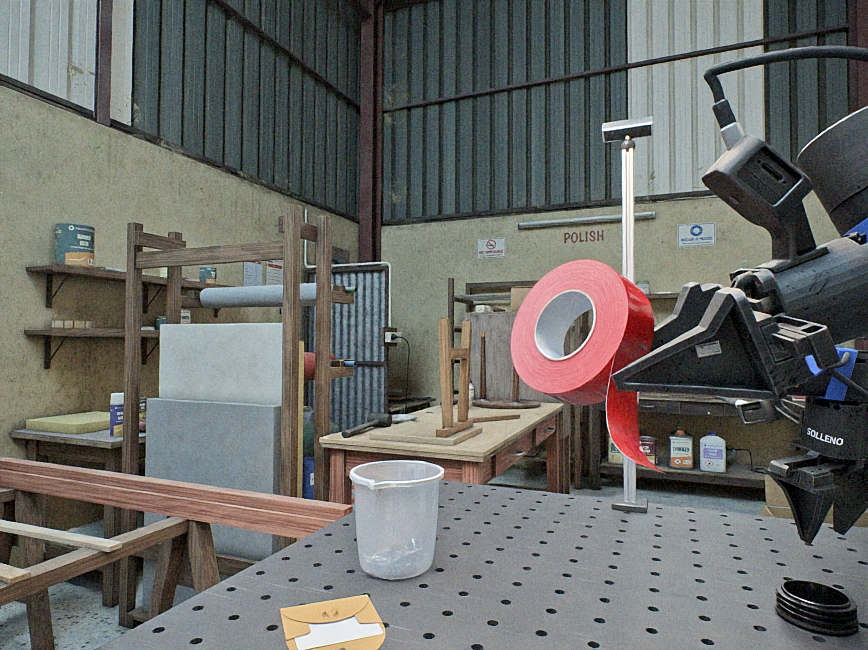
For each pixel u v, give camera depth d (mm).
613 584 683
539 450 4920
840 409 545
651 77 5033
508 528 887
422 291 5731
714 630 574
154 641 548
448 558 762
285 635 558
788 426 4430
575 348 4552
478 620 593
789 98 4584
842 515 595
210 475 2197
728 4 4782
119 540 1607
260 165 4565
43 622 2118
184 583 1885
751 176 304
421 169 5889
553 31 5376
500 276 5407
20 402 2750
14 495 2162
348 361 2355
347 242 5599
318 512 1619
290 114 4938
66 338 2963
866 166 302
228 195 4074
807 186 298
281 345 2145
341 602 627
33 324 2809
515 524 906
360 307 4708
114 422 2531
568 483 3513
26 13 2883
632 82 5073
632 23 5089
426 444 1964
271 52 4686
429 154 5857
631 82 5083
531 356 388
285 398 2018
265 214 4450
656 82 4992
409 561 681
